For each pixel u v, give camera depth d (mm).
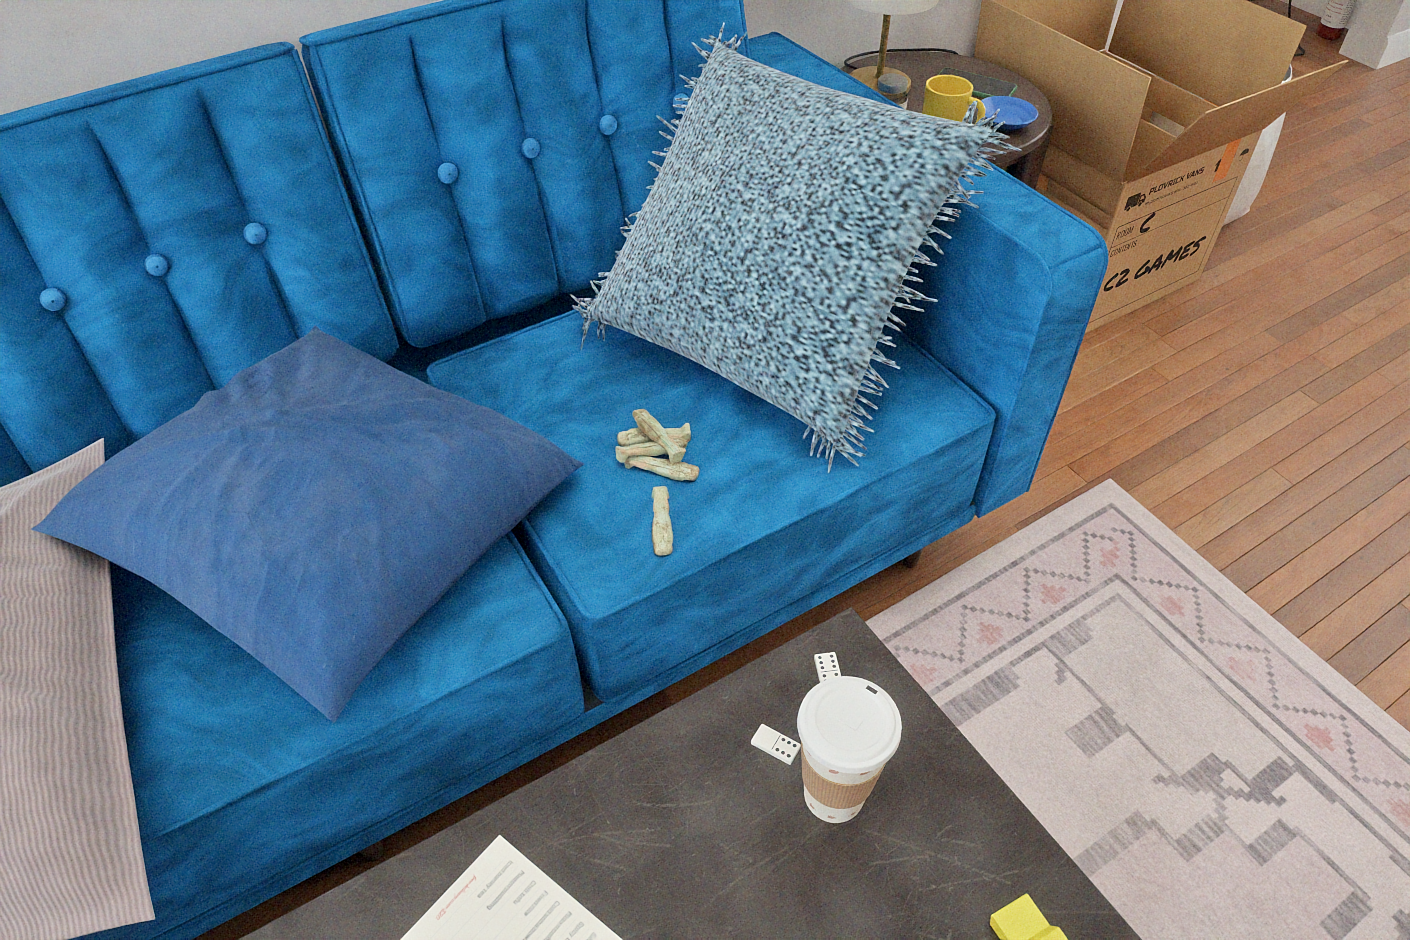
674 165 1396
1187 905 1347
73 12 1212
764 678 1084
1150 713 1555
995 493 1582
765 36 1730
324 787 1104
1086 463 1946
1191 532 1821
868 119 1260
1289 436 1994
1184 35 2148
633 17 1482
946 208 1267
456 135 1435
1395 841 1400
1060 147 2006
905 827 965
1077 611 1693
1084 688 1589
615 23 1477
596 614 1197
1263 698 1570
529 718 1247
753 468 1353
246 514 1028
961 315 1435
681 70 1584
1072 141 1970
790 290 1284
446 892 923
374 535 1067
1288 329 2237
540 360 1512
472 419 1230
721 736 1036
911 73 1906
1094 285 1323
